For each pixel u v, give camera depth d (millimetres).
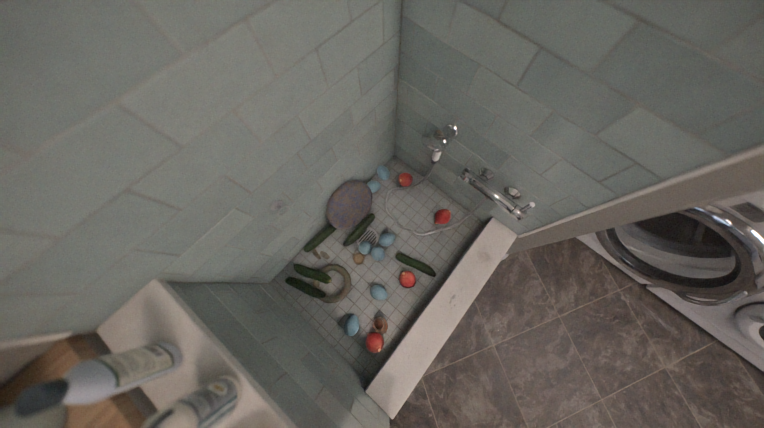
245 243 724
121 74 291
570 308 1368
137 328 503
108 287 459
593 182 615
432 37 610
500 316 1339
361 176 1116
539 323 1336
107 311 491
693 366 1302
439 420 1179
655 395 1252
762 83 329
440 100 758
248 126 476
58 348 453
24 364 436
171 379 478
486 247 1043
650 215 591
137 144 349
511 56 518
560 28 427
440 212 1129
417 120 919
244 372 498
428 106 817
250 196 609
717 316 1211
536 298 1377
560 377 1259
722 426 1221
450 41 586
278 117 519
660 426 1210
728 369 1305
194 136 405
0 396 427
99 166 331
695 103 385
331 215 999
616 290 1410
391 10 581
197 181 464
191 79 350
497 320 1332
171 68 324
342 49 539
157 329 504
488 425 1181
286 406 523
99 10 249
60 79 257
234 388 458
